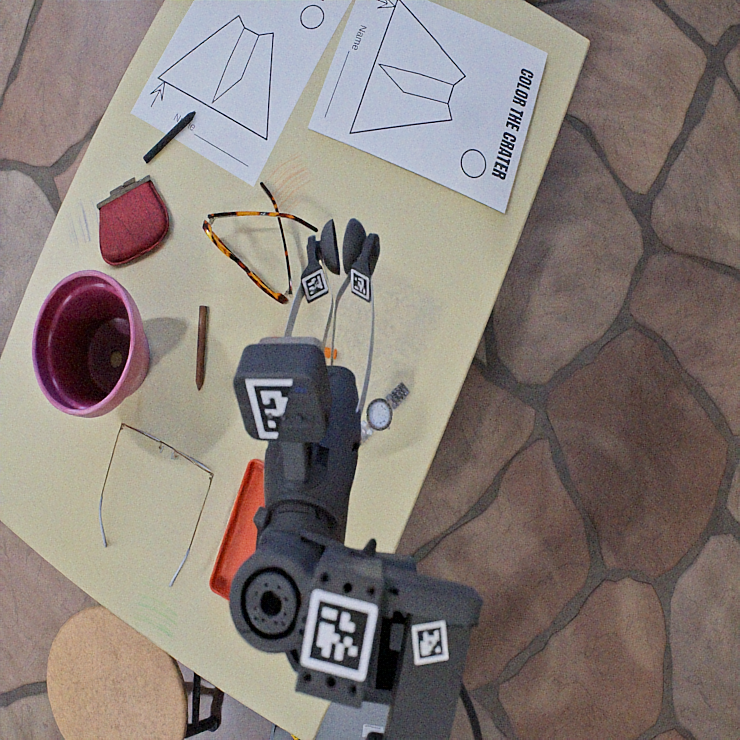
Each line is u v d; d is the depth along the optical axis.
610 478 1.384
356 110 0.863
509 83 0.866
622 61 1.461
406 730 0.304
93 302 0.787
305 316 0.847
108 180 0.863
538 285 1.417
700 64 1.462
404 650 0.311
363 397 0.475
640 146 1.443
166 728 1.026
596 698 1.345
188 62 0.876
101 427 0.836
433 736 0.303
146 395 0.839
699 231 1.427
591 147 1.443
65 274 0.853
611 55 1.462
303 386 0.381
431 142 0.859
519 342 1.407
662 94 1.454
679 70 1.460
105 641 1.038
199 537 0.825
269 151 0.864
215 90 0.872
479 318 0.846
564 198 1.432
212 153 0.864
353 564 0.318
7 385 0.841
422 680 0.306
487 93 0.865
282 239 0.828
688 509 1.377
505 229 0.855
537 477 1.385
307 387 0.381
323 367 0.392
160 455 0.833
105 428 0.836
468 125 0.861
